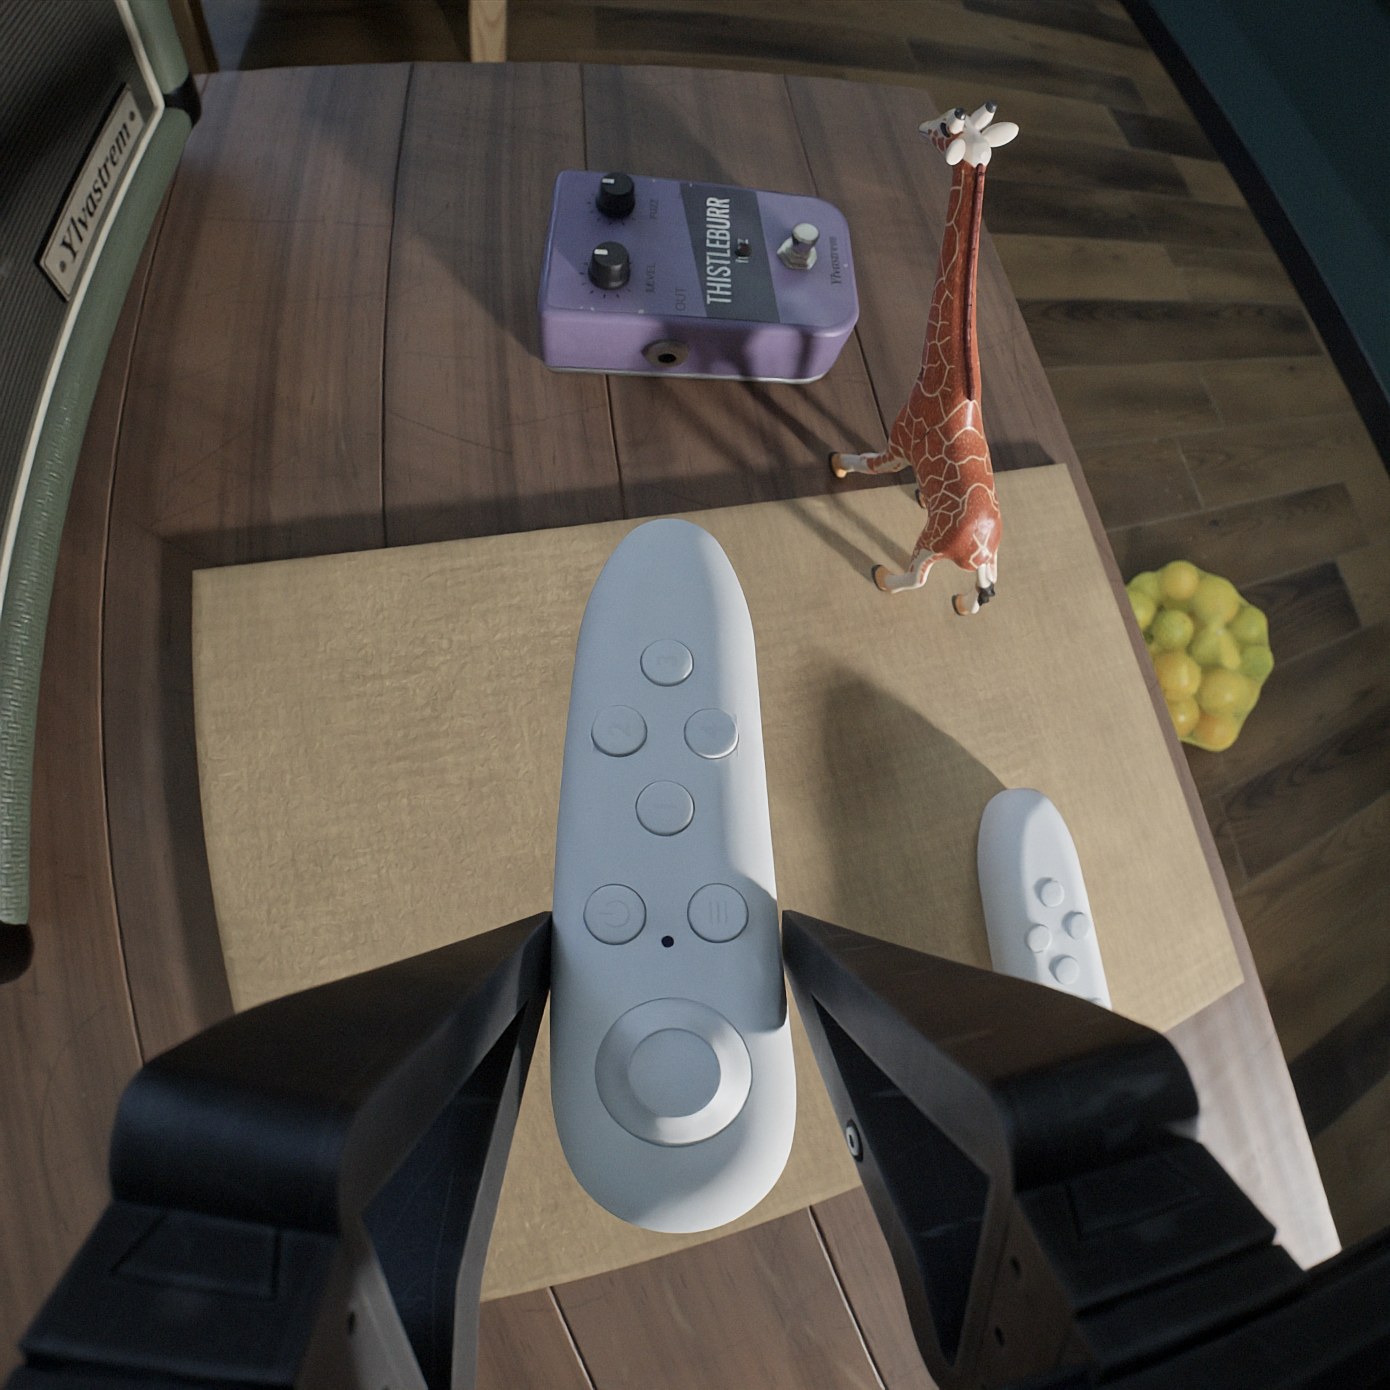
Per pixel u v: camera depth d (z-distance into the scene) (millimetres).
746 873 114
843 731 261
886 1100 85
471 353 269
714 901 108
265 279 243
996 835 247
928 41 1787
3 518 143
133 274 218
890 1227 70
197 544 198
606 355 273
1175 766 310
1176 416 1525
